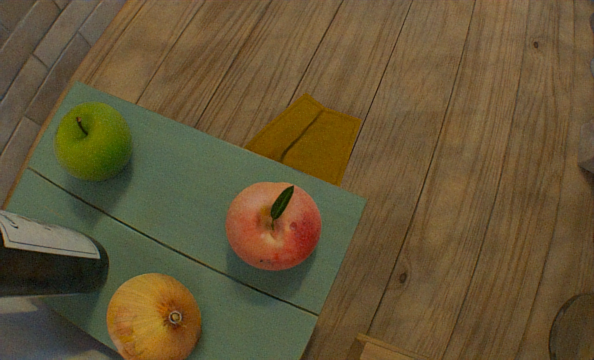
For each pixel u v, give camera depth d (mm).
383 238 641
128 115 375
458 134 699
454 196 664
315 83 724
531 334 590
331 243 341
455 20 781
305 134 690
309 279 332
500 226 649
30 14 536
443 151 689
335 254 338
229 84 721
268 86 720
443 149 690
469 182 672
